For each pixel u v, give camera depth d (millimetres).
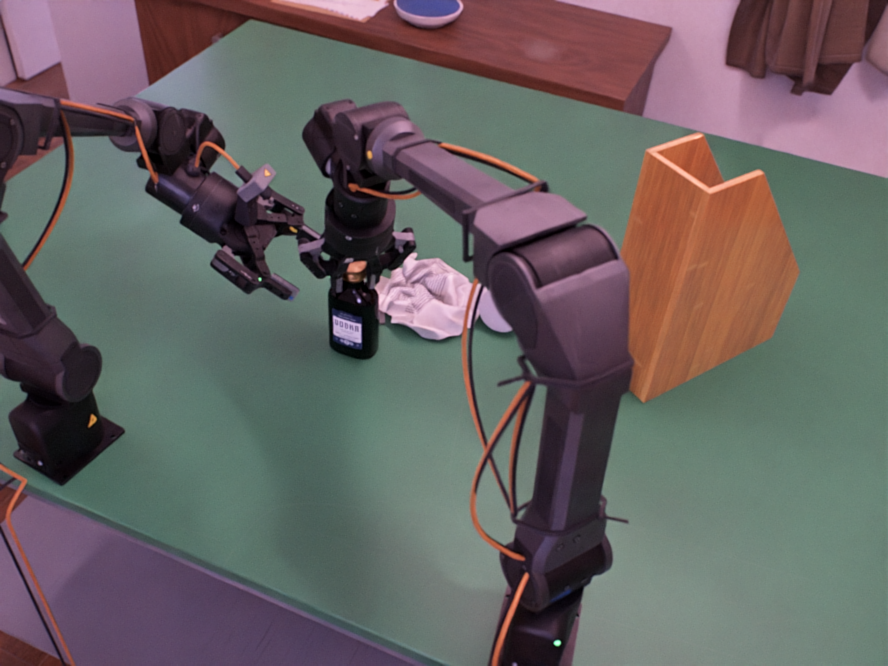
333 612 870
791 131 2037
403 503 973
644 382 1093
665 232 971
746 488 1018
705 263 980
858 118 1956
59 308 1172
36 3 3209
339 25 1889
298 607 887
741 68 1988
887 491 1027
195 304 1195
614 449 1049
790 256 1094
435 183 710
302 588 888
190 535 926
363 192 865
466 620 873
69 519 1623
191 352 1126
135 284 1218
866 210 1471
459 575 910
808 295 1292
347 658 1457
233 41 1795
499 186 687
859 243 1399
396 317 1176
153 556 1577
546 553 729
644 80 1992
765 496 1011
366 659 1458
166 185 1015
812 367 1177
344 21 1905
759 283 1090
